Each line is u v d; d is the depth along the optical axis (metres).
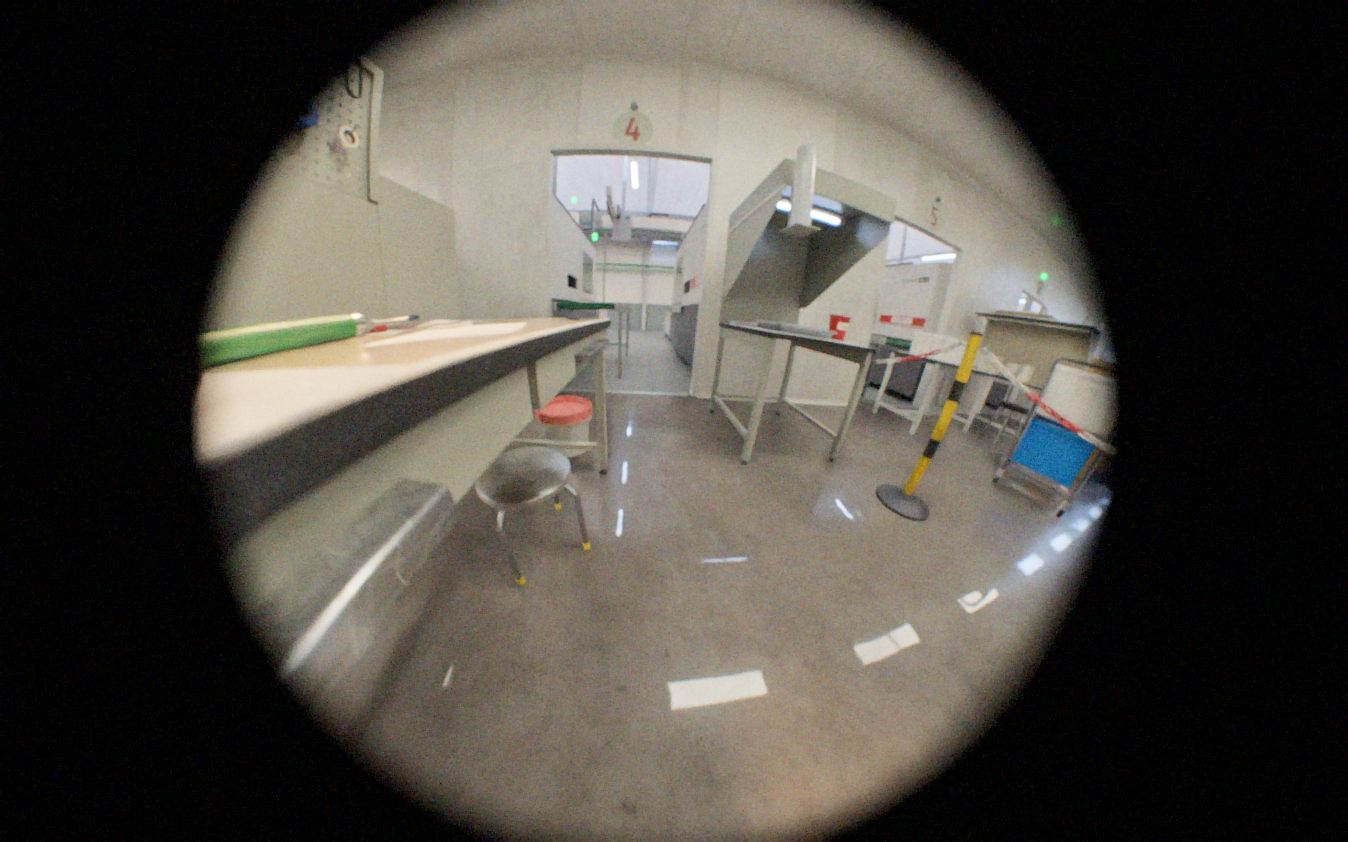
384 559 0.069
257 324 0.179
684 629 0.567
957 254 1.930
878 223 0.974
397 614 0.458
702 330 2.206
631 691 0.420
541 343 0.292
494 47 0.961
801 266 1.664
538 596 0.616
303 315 0.323
